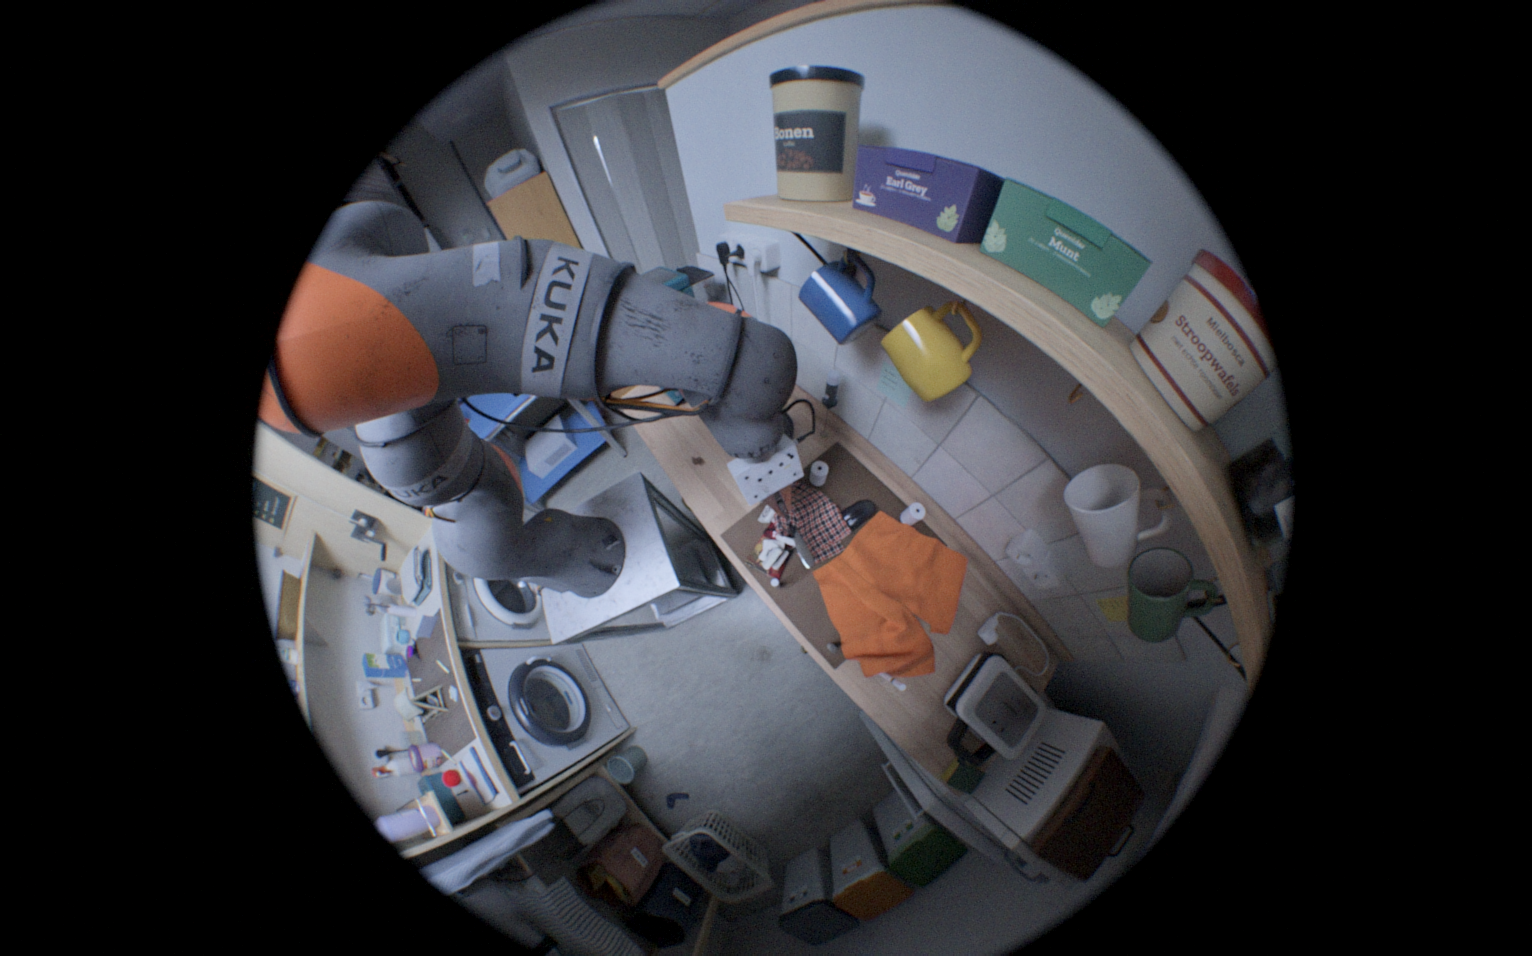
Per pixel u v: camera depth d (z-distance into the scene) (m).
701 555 1.376
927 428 0.482
